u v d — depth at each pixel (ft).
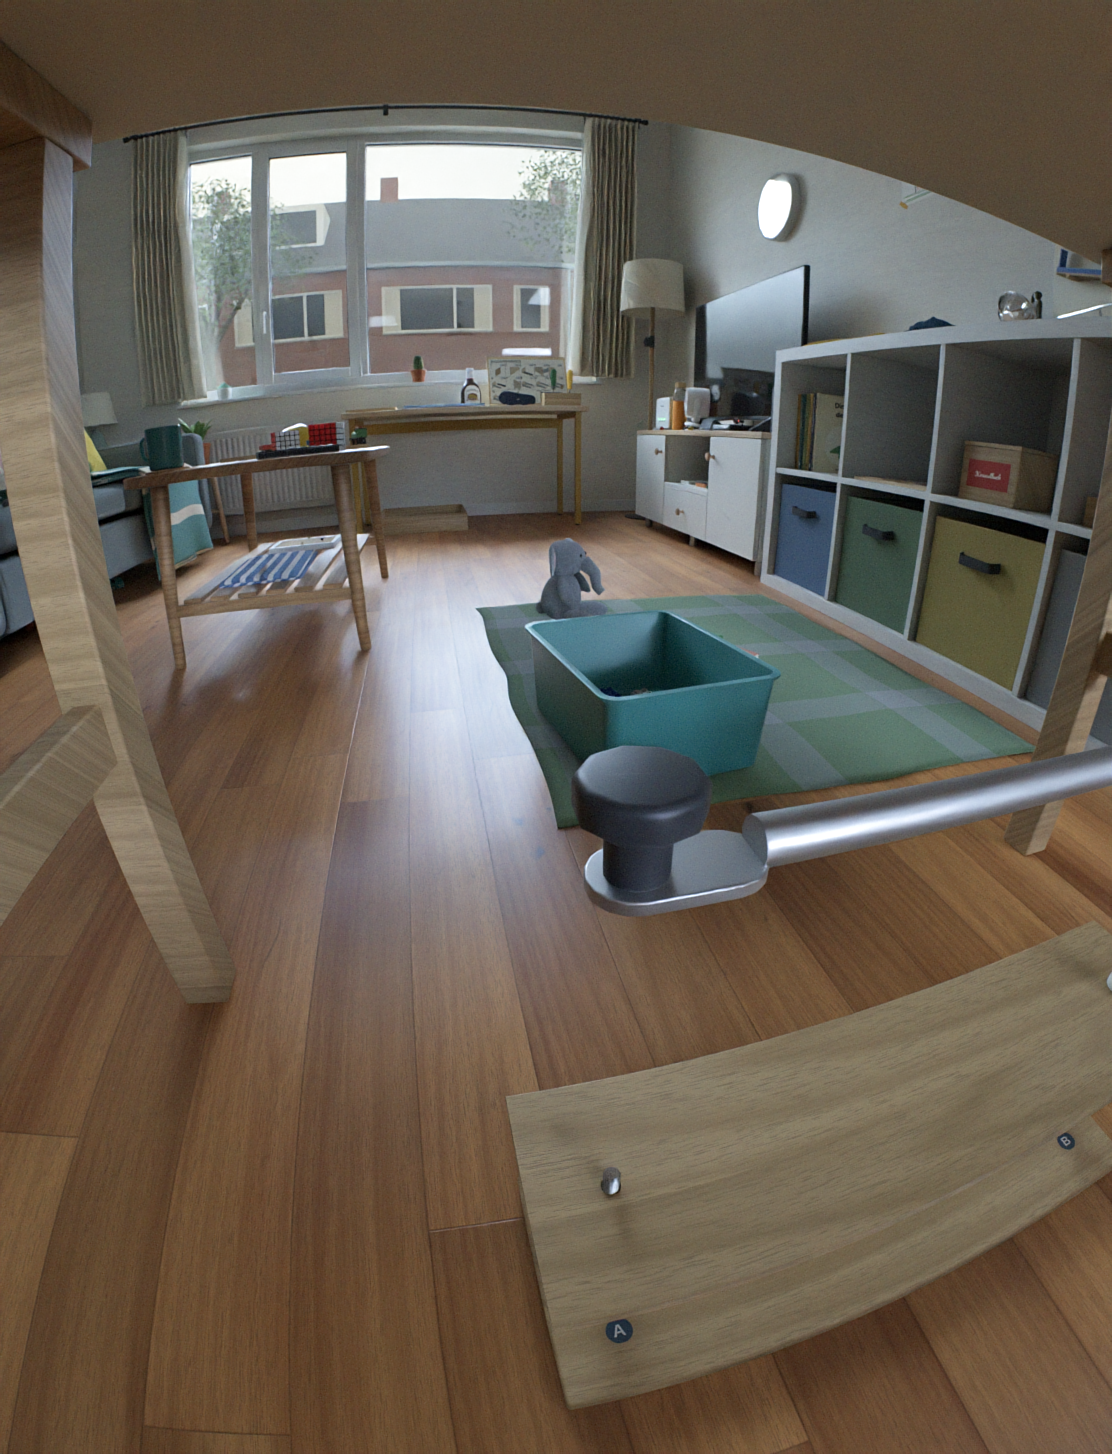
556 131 8.989
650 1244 0.729
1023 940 1.885
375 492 6.391
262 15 0.661
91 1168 1.118
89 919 1.930
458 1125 1.389
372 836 2.507
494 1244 1.113
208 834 2.466
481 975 1.858
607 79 1.032
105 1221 1.005
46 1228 0.940
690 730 2.752
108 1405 0.632
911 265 5.029
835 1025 1.079
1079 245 1.501
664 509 9.210
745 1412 0.769
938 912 2.056
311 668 4.282
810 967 1.867
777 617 5.432
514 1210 1.190
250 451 10.222
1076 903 2.023
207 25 0.646
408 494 11.498
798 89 1.000
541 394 10.516
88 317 8.449
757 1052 1.037
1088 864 2.228
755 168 7.119
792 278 6.122
